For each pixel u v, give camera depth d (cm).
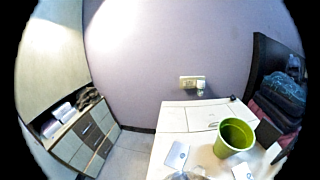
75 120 36.8
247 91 47.4
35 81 14.7
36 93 15.1
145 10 41.2
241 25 34.1
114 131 75.0
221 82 53.4
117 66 59.2
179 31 44.8
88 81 61.7
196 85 53.7
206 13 37.0
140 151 65.2
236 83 51.5
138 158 58.0
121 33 48.8
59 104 36.1
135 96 67.9
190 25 42.2
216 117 32.7
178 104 46.7
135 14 42.7
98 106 61.1
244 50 40.7
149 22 44.5
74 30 39.1
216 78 52.9
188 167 16.2
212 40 43.5
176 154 20.5
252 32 33.2
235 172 9.5
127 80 62.8
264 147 10.2
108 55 56.4
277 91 19.4
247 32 34.7
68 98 67.4
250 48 38.7
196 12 38.0
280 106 16.3
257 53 33.4
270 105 23.8
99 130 56.8
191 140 25.0
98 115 59.4
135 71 59.0
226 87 54.2
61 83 34.7
